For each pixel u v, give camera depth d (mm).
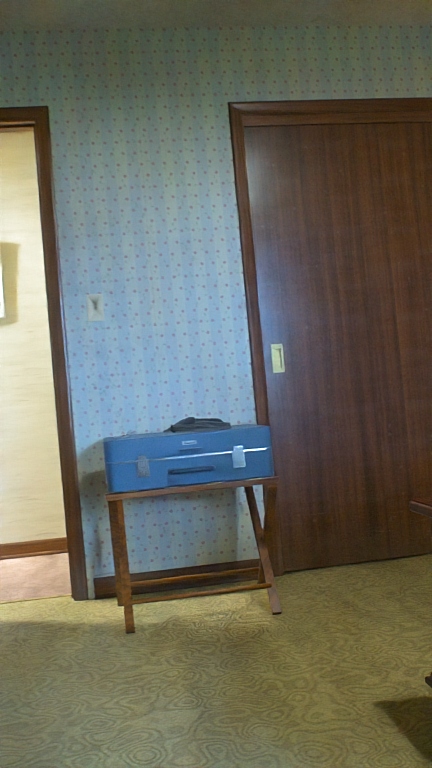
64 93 3204
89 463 3161
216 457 2655
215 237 3274
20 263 4268
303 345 3329
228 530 3234
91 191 3205
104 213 3209
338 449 3334
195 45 3294
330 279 3358
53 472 4251
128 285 3213
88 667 2296
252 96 3322
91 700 2029
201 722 1829
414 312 3409
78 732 1830
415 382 3397
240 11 3197
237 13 3212
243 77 3320
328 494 3320
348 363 3356
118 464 2605
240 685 2047
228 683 2069
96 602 3073
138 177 3236
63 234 3181
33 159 4300
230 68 3313
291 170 3352
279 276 3325
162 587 3166
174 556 3197
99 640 2559
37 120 3175
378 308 3385
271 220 3330
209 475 2649
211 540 3222
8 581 3605
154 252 3234
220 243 3277
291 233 3340
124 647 2461
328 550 3311
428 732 1665
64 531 4247
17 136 4292
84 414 3166
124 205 3223
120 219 3218
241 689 2018
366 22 3387
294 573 3275
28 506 4224
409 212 3424
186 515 3211
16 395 4238
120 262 3211
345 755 1596
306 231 3351
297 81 3355
